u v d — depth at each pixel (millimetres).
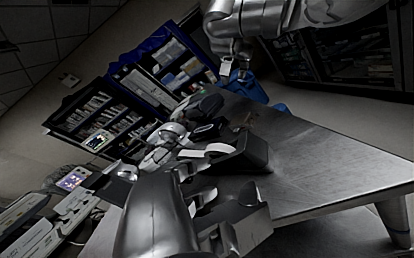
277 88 2134
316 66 1209
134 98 2415
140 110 2520
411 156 653
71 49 2484
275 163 184
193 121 623
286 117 246
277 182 162
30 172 3233
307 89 1618
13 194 2989
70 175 1363
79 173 1386
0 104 2497
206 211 190
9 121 2854
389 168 114
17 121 2883
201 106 464
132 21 2513
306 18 148
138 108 2506
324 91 1405
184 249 54
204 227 76
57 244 727
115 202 206
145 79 2412
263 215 88
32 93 2713
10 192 2972
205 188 184
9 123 2871
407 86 758
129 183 227
